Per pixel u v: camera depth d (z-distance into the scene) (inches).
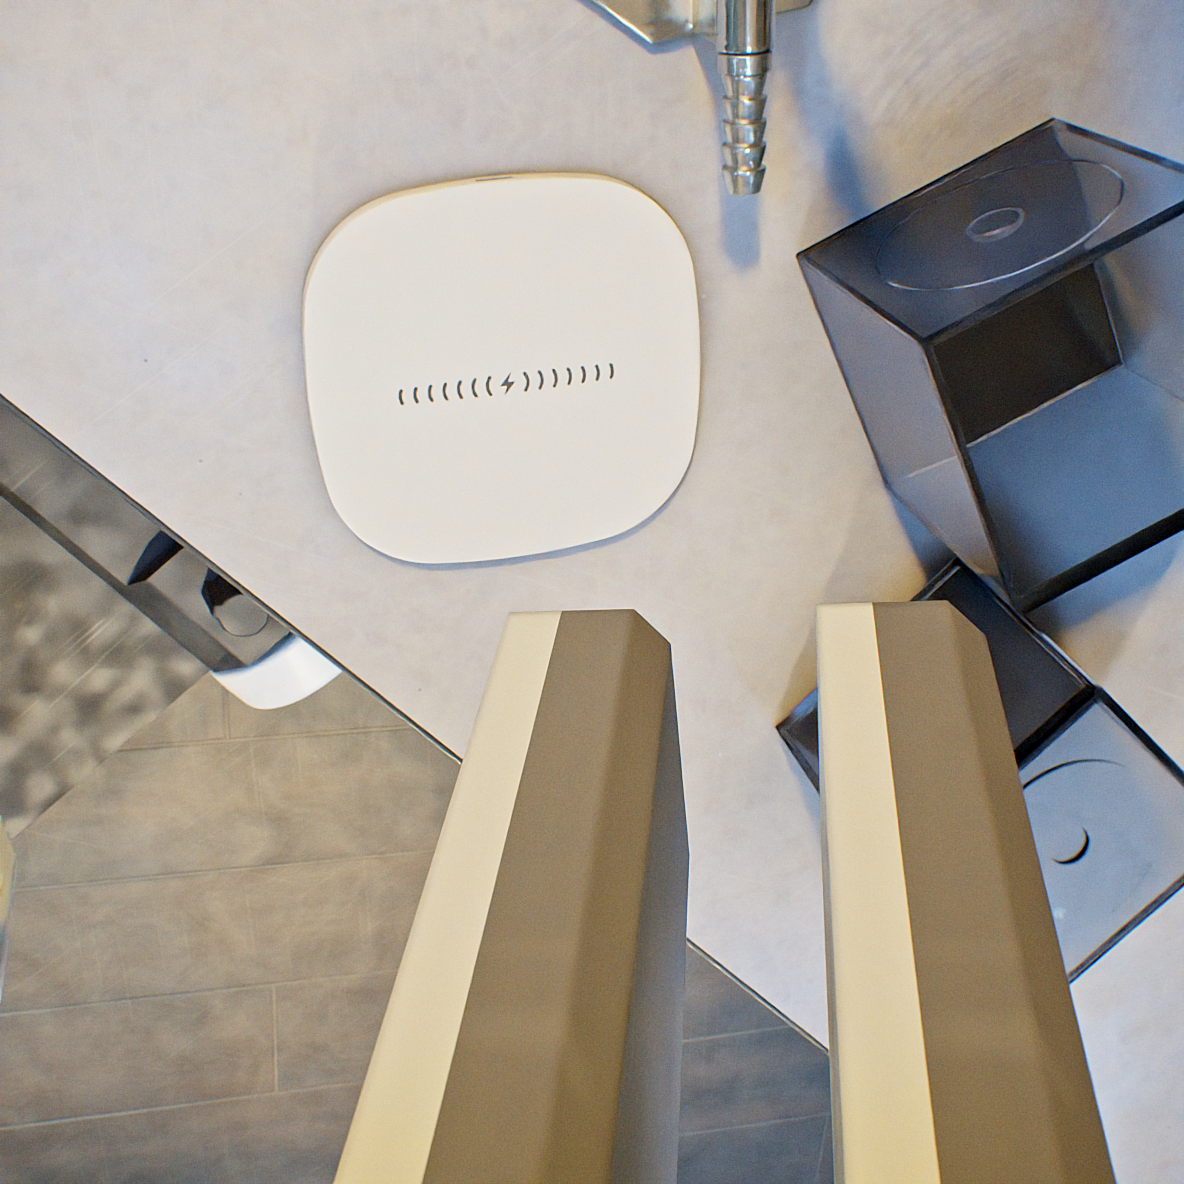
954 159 15.75
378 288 14.65
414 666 16.87
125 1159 65.09
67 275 14.16
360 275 14.56
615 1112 2.23
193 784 57.82
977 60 15.34
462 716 17.30
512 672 3.20
